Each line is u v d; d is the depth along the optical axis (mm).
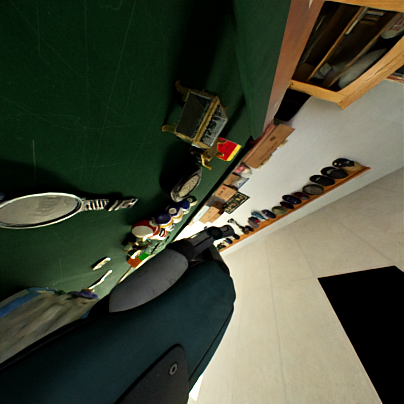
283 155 1693
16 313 126
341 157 1464
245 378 1026
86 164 102
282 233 2107
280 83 233
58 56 57
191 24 88
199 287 57
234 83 180
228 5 94
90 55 64
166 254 70
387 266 862
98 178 120
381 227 1058
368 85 930
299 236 1741
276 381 873
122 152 120
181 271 64
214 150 229
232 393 1020
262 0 79
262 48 114
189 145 209
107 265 334
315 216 1784
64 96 67
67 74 63
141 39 74
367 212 1244
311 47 990
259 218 2356
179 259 68
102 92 78
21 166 74
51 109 67
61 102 68
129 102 94
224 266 74
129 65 79
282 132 1290
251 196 2196
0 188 74
